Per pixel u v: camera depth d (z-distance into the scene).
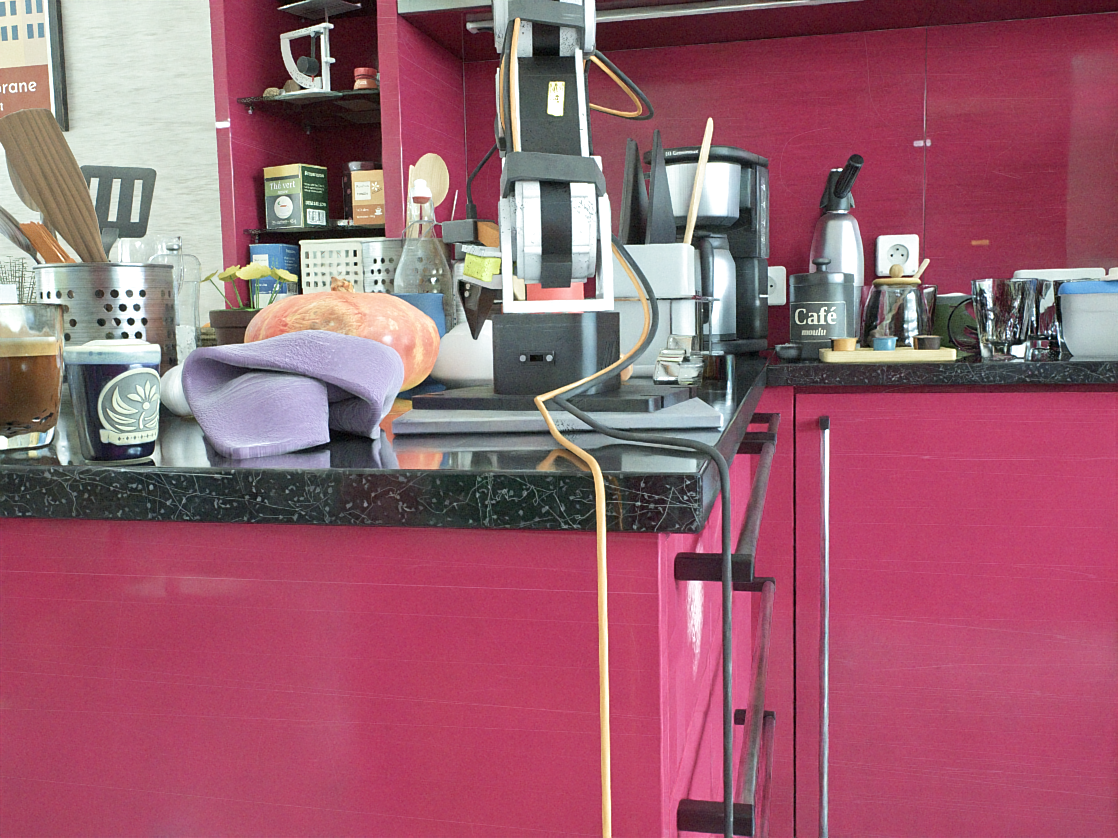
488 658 0.549
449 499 0.529
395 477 0.534
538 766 0.549
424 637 0.556
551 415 0.690
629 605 0.530
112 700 0.602
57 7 2.304
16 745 0.619
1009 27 1.904
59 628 0.604
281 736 0.580
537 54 0.844
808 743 1.536
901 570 1.482
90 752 0.608
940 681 1.486
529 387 0.751
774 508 1.513
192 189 2.293
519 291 1.276
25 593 0.607
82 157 2.343
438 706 0.558
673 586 0.578
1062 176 1.910
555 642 0.540
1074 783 1.460
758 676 0.808
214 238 2.294
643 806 0.539
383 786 0.570
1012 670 1.463
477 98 2.130
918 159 1.960
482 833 0.560
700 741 0.736
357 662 0.566
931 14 1.862
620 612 0.531
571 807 0.547
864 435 1.475
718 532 0.900
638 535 0.525
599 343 0.750
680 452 0.574
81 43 2.316
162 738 0.597
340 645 0.567
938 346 1.467
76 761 0.611
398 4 1.778
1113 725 1.442
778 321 2.045
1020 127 1.917
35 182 0.923
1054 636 1.447
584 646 0.537
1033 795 1.474
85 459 0.589
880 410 1.467
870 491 1.481
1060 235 1.920
